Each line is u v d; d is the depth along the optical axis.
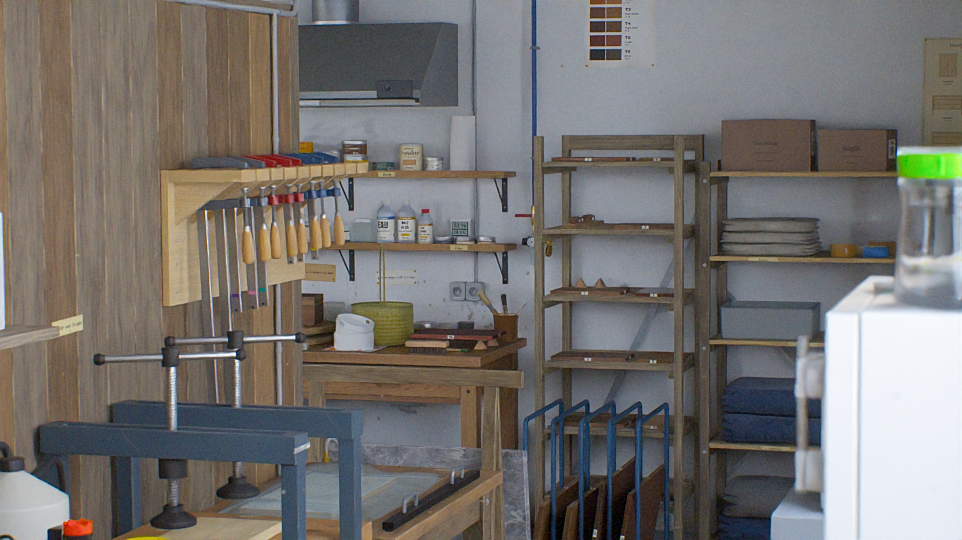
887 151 7.202
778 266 7.701
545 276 7.979
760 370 7.752
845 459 1.822
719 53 7.705
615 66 7.828
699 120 7.748
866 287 2.092
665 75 7.774
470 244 7.857
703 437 7.386
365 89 7.622
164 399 4.836
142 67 4.691
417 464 6.015
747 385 7.455
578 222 7.510
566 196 7.862
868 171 7.203
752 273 7.733
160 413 4.494
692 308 7.813
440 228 8.094
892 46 7.511
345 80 7.685
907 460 1.805
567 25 7.874
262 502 5.025
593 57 7.852
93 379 4.477
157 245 4.785
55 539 3.725
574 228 7.423
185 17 4.918
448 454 5.978
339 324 7.570
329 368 6.012
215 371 4.882
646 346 7.879
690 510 7.877
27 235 4.180
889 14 7.505
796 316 7.315
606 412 7.927
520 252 8.002
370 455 6.055
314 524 4.592
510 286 8.026
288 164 5.065
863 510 1.820
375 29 7.872
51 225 4.279
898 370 1.801
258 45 5.368
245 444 4.065
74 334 4.387
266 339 4.473
